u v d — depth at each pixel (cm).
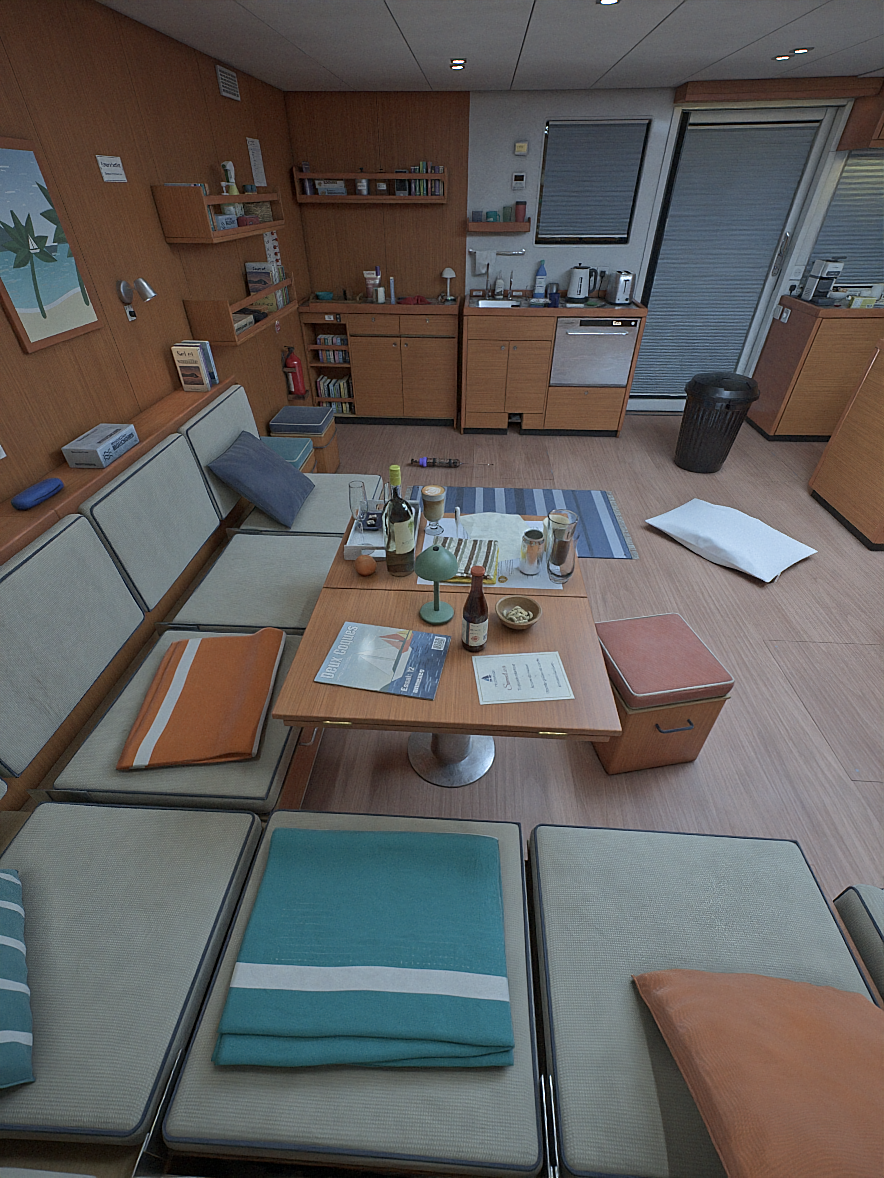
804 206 376.0
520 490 349.0
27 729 126.4
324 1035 87.8
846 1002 86.0
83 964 98.4
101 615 150.6
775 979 90.3
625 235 386.3
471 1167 79.6
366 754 186.7
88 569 146.6
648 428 440.0
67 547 140.3
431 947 97.9
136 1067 87.6
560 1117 83.4
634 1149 80.4
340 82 318.4
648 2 180.3
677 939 101.5
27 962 98.8
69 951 100.1
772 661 223.9
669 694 156.0
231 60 265.6
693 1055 76.5
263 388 331.3
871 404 291.8
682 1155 80.1
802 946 101.1
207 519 207.5
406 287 414.3
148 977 96.9
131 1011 93.1
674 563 282.1
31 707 127.5
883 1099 68.0
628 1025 91.4
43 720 130.5
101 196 187.1
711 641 233.6
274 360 347.8
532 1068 87.9
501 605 134.2
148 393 215.8
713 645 231.6
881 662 223.7
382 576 150.2
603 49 241.3
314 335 424.3
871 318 358.8
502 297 407.2
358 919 101.6
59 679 135.5
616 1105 83.8
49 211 163.1
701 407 345.0
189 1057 89.0
